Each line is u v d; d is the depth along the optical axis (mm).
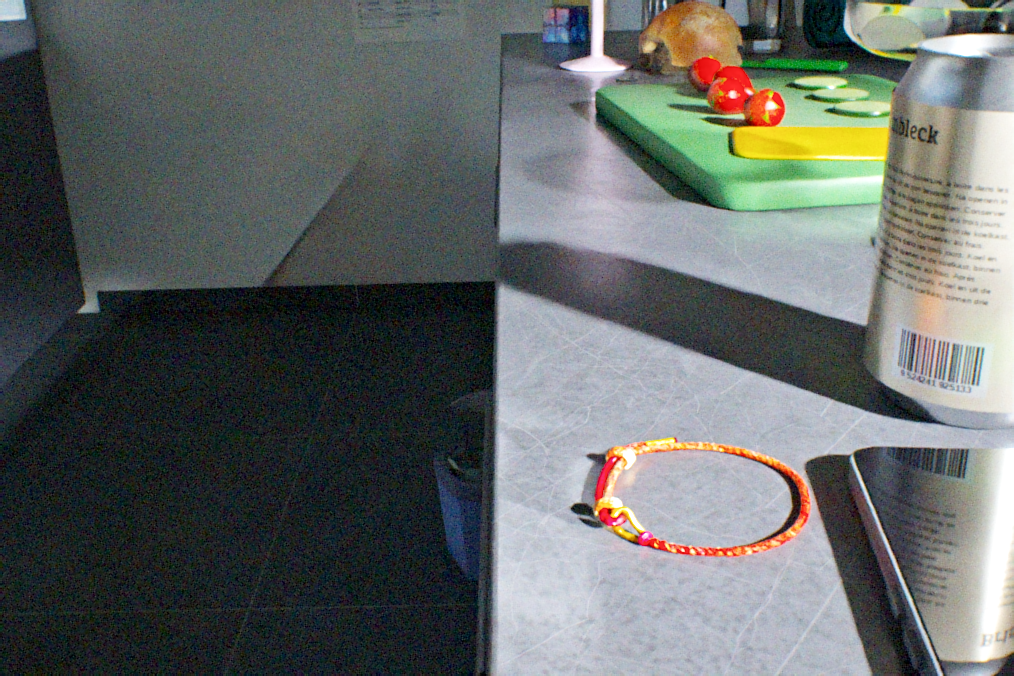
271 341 2829
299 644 1661
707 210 574
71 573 1856
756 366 382
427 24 2764
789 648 239
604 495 296
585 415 349
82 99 2843
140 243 2993
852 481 298
